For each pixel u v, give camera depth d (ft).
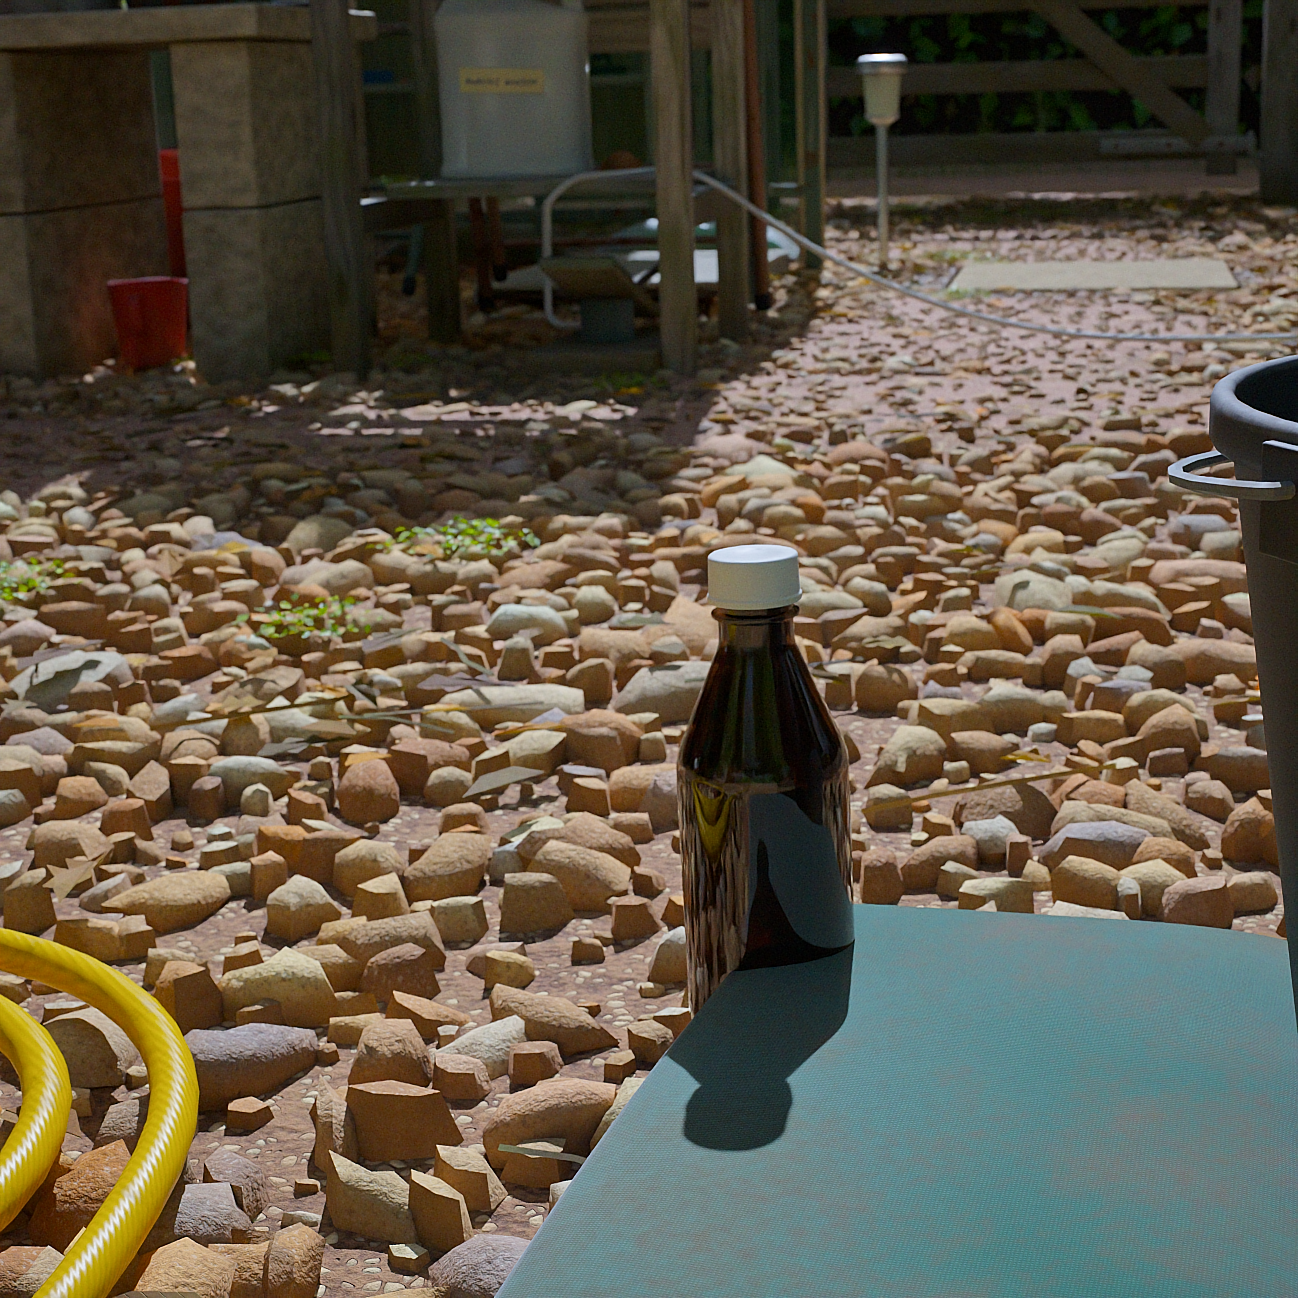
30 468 6.783
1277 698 1.897
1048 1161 1.959
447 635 4.585
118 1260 2.005
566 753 3.791
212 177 8.672
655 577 5.021
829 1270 1.805
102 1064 2.602
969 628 4.382
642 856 3.331
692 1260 1.823
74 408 8.246
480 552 5.293
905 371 8.394
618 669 4.345
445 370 8.972
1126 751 3.697
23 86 8.839
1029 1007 2.278
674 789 3.483
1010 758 3.450
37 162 8.972
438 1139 2.416
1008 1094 2.085
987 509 5.650
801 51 12.946
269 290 8.806
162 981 2.743
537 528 5.618
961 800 3.418
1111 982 2.331
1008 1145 1.991
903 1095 2.094
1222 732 3.856
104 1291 1.969
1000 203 19.615
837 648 4.361
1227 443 1.848
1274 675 1.894
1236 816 3.229
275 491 6.347
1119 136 18.116
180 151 8.672
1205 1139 1.985
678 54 8.207
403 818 3.535
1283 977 2.349
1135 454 6.537
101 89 9.527
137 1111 2.384
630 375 8.177
